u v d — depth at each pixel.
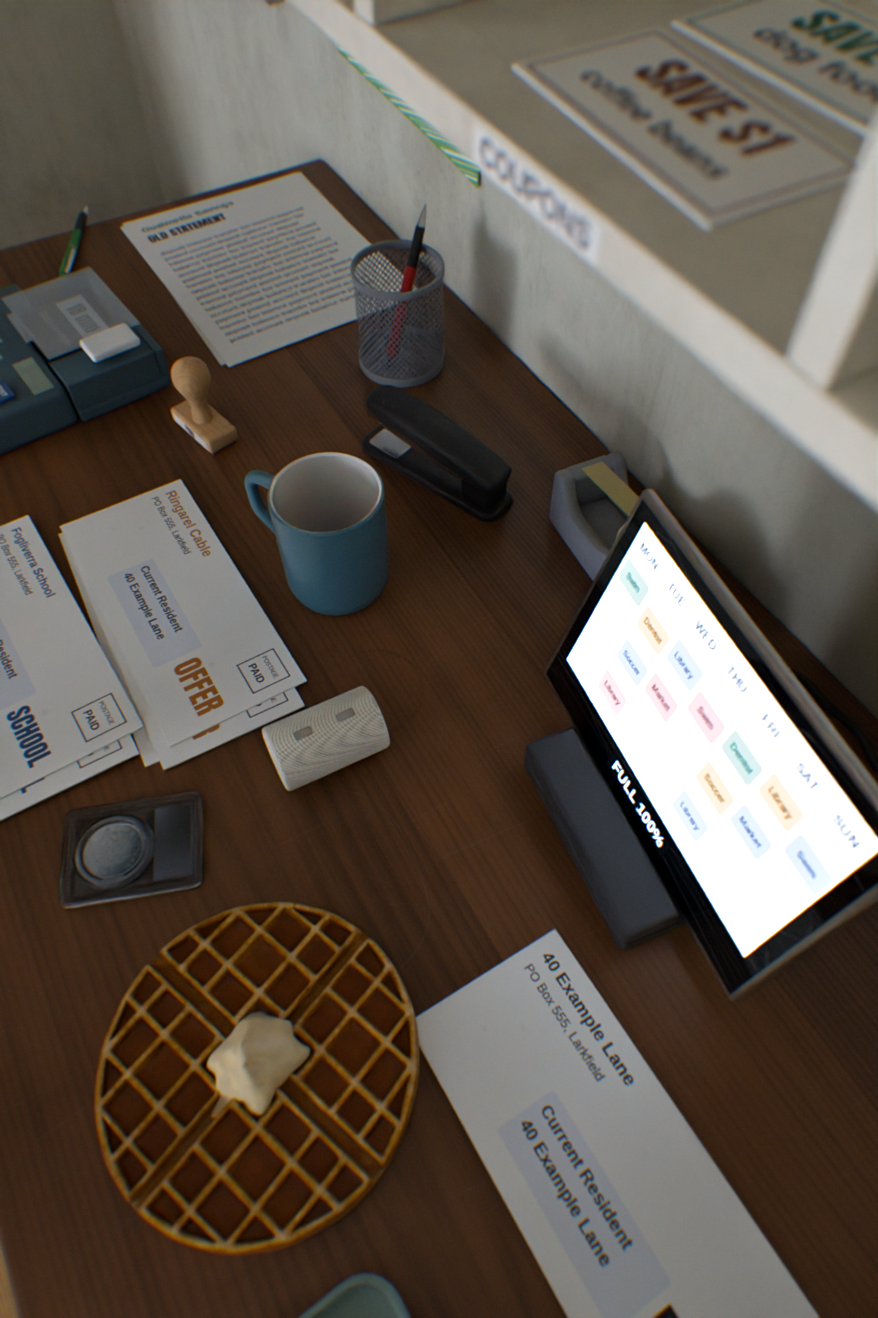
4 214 1.748
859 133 0.285
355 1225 0.476
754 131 0.284
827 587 0.640
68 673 0.665
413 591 0.715
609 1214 0.477
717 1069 0.517
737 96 0.297
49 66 1.619
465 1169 0.490
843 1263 0.466
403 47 0.321
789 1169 0.490
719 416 0.663
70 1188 0.486
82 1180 0.488
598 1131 0.498
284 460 0.800
